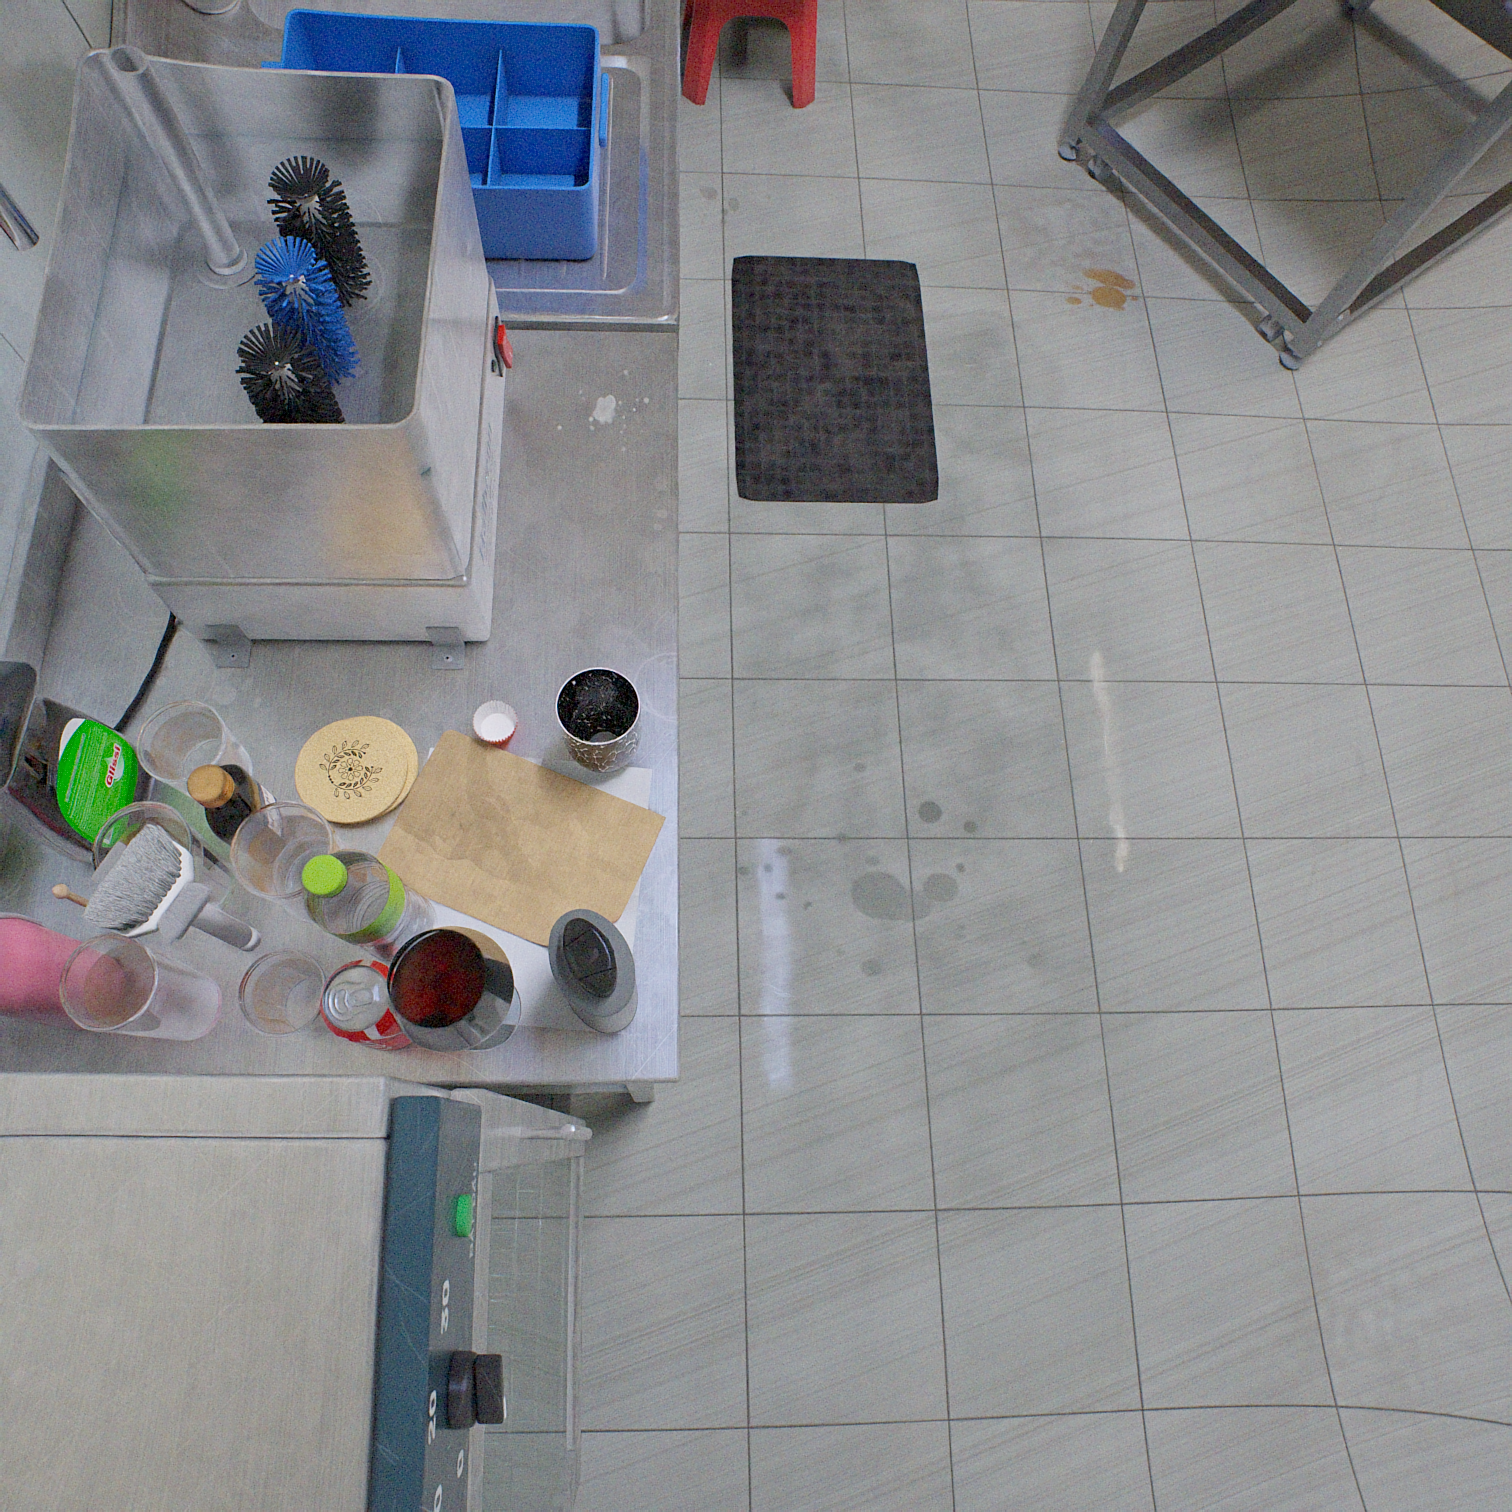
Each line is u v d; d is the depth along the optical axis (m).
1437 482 2.195
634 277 1.188
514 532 1.074
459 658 1.024
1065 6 2.585
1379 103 2.524
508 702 1.016
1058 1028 1.795
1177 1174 1.730
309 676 1.013
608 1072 0.914
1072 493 2.132
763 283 2.248
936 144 2.414
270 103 0.843
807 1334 1.627
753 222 2.308
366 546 0.862
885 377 2.188
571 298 1.166
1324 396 2.249
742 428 2.130
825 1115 1.730
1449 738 2.008
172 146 0.817
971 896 1.859
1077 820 1.915
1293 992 1.836
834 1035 1.771
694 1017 1.768
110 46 1.171
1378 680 2.038
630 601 1.057
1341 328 2.311
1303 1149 1.753
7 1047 0.892
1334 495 2.169
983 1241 1.683
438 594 0.935
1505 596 2.116
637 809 0.986
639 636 1.045
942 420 2.170
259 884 0.857
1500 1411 1.650
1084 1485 1.578
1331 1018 1.825
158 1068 0.894
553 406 1.123
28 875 0.939
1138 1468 1.589
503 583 1.055
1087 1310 1.657
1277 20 2.595
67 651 1.008
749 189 2.338
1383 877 1.912
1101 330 2.267
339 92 0.835
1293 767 1.970
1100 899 1.870
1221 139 2.473
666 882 0.969
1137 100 2.378
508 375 1.133
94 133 0.812
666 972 0.943
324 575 0.905
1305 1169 1.743
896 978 1.807
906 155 2.397
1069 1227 1.696
